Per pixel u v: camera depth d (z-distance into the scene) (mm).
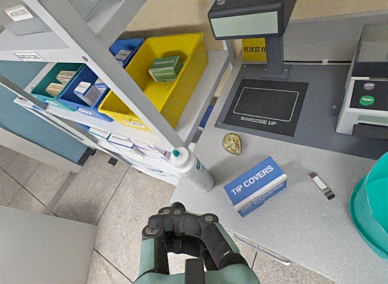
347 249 356
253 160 504
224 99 640
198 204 502
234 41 757
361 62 380
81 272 1475
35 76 1673
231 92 635
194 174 423
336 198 398
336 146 440
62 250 1384
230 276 149
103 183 1923
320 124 477
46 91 1051
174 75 748
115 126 787
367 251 345
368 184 388
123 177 1863
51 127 1847
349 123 410
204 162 555
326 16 551
